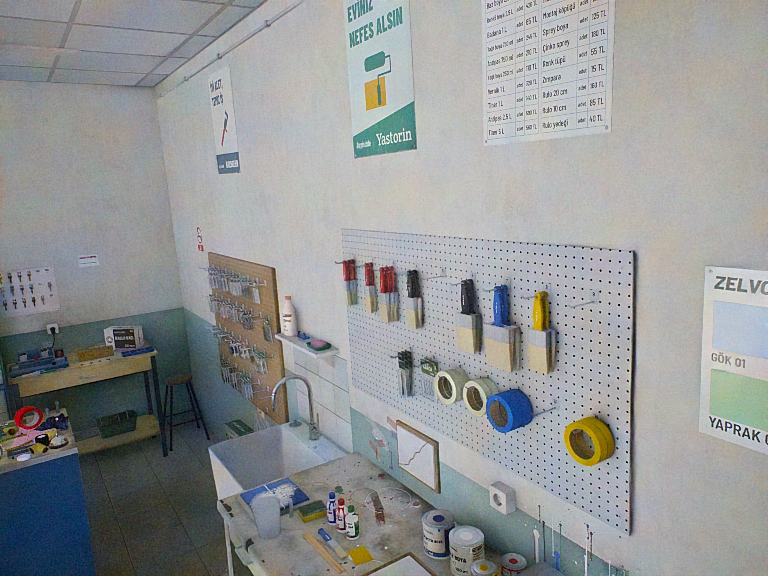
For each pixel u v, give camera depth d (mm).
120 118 4680
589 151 1368
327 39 2316
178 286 5083
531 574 1620
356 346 2462
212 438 4921
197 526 3712
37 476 2761
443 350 1941
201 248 4343
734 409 1174
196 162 4115
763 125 1058
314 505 2156
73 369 4249
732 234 1129
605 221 1360
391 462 2390
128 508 3980
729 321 1155
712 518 1253
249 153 3223
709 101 1129
